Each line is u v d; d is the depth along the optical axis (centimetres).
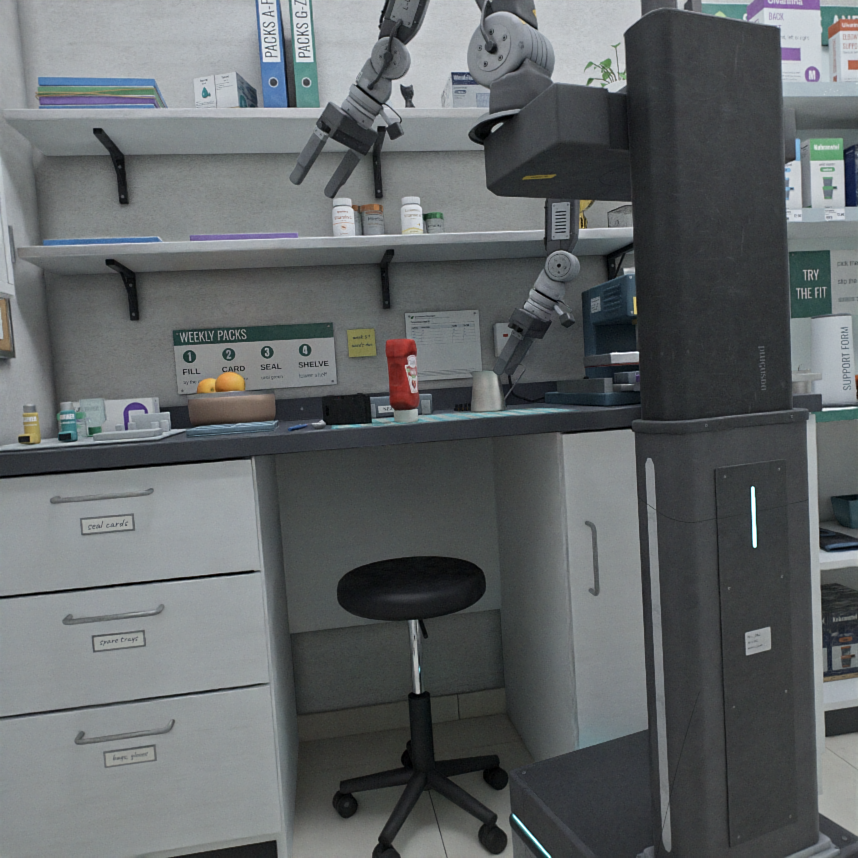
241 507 130.0
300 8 163.4
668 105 89.3
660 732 97.2
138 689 128.8
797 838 100.3
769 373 97.0
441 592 139.8
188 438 133.7
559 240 148.1
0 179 112.4
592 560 141.7
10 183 161.3
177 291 183.0
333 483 189.0
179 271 182.8
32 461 122.6
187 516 128.5
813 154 182.2
